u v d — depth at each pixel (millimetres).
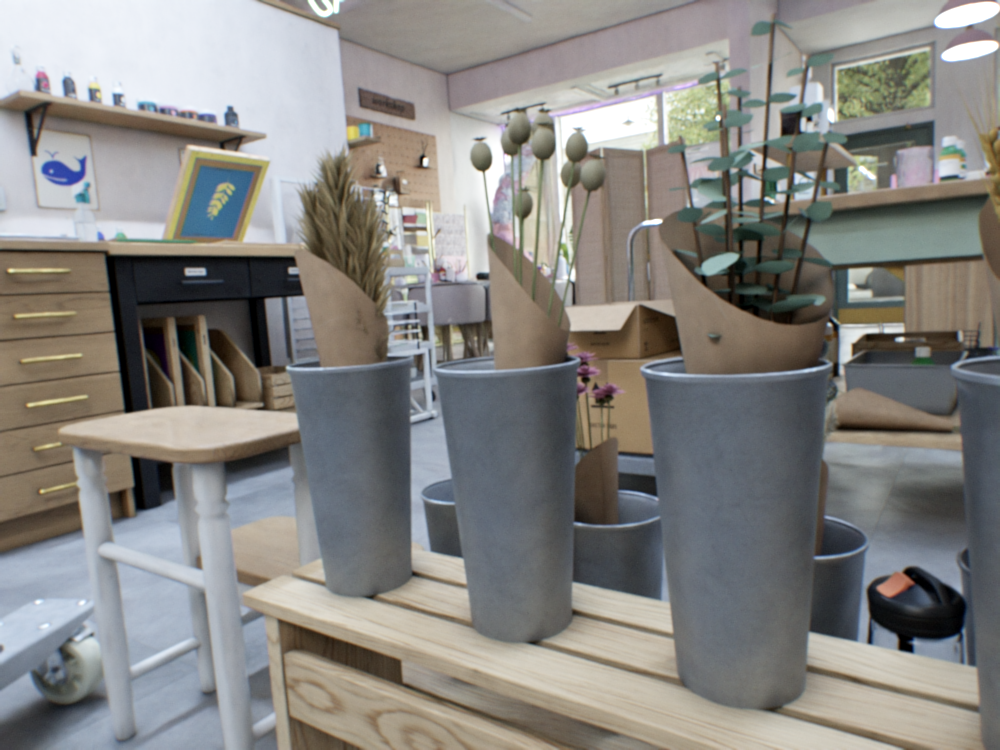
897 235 1516
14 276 1904
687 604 504
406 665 943
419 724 626
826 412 678
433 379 4188
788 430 455
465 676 576
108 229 2795
